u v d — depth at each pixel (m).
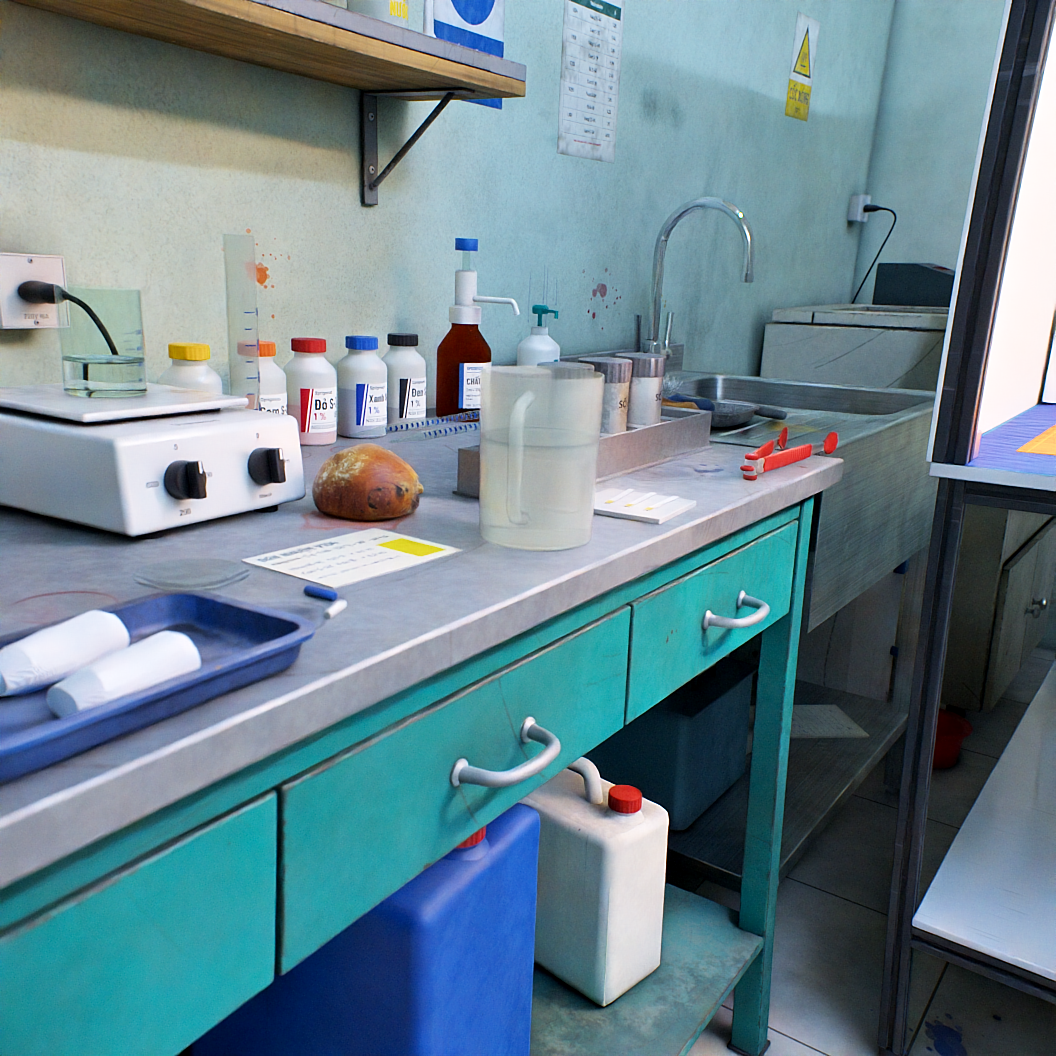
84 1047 0.587
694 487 1.231
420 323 1.716
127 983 0.601
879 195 3.390
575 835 1.389
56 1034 0.571
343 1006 1.065
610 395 1.266
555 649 0.933
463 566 0.887
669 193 2.342
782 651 1.475
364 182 1.552
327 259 1.526
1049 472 1.381
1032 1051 1.690
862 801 2.370
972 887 1.657
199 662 0.624
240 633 0.693
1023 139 1.316
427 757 0.798
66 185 1.197
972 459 1.436
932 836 2.251
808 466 1.383
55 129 1.179
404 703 0.766
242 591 0.803
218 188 1.356
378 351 1.644
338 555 0.900
